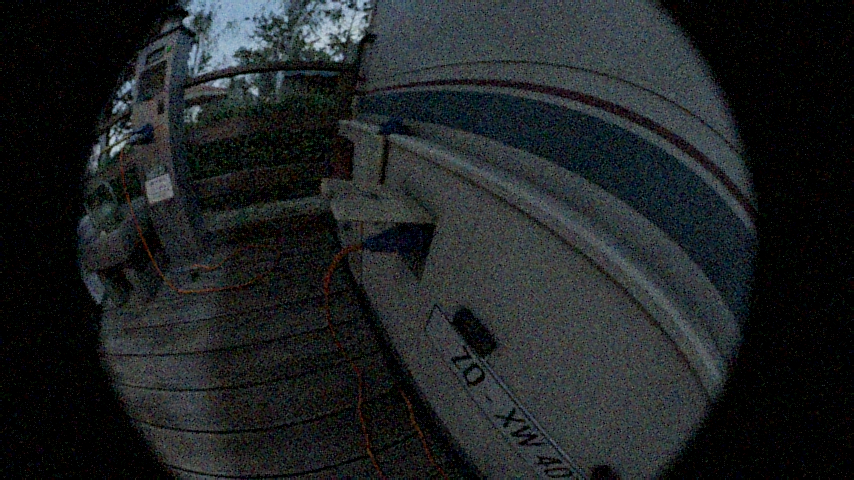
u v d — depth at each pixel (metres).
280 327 0.565
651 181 0.096
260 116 0.600
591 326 0.119
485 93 0.238
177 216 0.449
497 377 0.217
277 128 0.680
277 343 0.514
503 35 0.173
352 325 0.657
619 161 0.121
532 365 0.174
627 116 0.097
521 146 0.218
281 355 0.487
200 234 0.610
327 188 0.227
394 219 0.238
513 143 0.226
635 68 0.063
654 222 0.100
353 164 0.615
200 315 0.450
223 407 0.260
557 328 0.149
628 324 0.090
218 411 0.239
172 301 0.410
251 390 0.353
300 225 1.025
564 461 0.104
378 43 0.486
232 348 0.436
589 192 0.159
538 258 0.163
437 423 0.393
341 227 0.865
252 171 0.716
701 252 0.051
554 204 0.156
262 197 2.197
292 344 0.531
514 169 0.236
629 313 0.090
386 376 0.530
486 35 0.194
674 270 0.081
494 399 0.223
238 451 0.176
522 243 0.176
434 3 0.241
